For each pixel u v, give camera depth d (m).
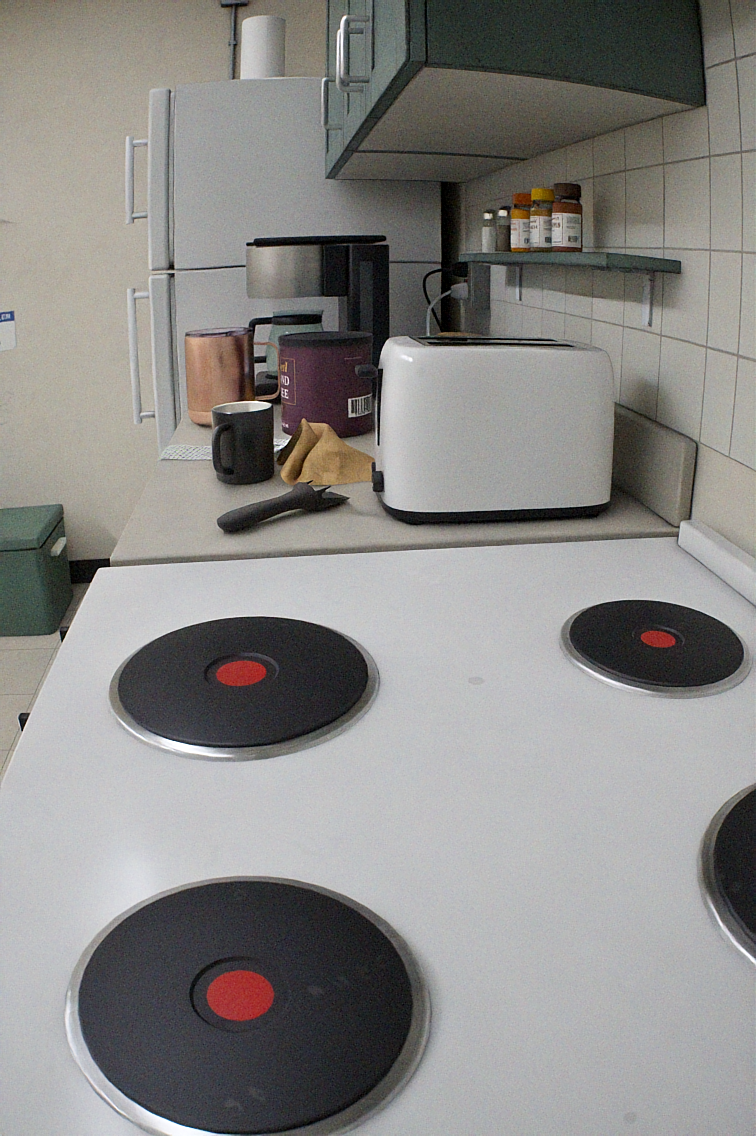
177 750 0.453
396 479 0.821
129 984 0.278
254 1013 0.272
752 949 0.289
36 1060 0.238
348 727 0.486
